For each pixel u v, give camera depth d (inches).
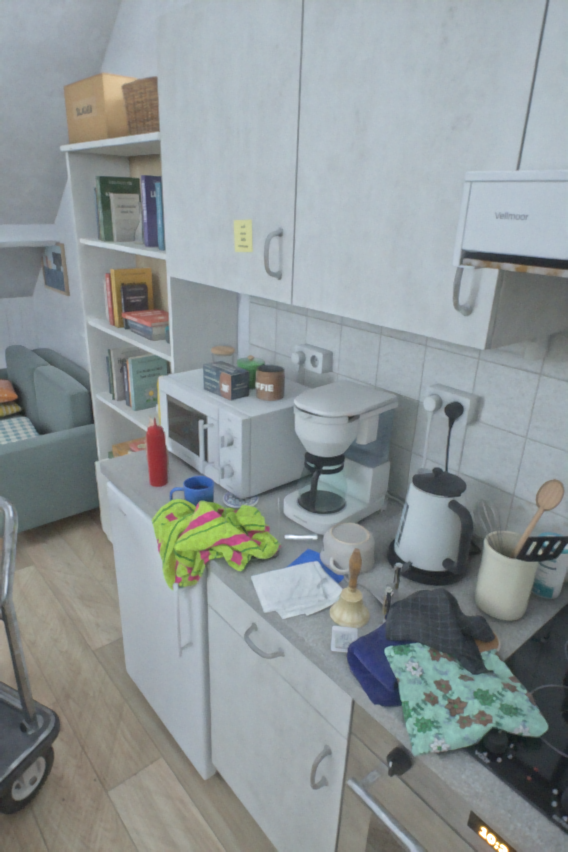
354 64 39.15
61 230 123.98
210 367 62.35
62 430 114.31
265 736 52.39
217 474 62.67
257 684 51.21
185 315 73.61
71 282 126.48
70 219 118.54
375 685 37.50
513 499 51.39
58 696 78.35
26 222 122.33
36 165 107.94
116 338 101.00
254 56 46.64
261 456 59.73
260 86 46.90
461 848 34.87
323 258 45.81
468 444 53.82
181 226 61.45
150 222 77.55
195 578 53.86
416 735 33.74
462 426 53.88
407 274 39.76
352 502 58.02
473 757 33.32
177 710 67.51
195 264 61.01
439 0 33.42
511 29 30.69
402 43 35.94
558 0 28.62
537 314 39.57
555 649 41.41
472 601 46.52
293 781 50.10
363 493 57.66
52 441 104.76
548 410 46.90
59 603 96.15
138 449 98.89
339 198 43.02
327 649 41.05
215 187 55.00
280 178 47.58
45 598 97.23
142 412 93.54
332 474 54.42
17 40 83.22
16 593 98.21
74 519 121.14
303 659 44.06
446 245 36.83
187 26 52.63
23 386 130.53
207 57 51.40
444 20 33.47
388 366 59.36
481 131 33.29
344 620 43.32
